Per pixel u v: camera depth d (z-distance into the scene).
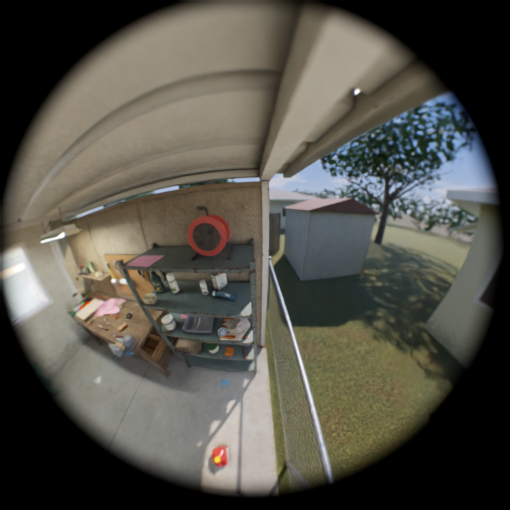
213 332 0.943
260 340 1.473
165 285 1.005
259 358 1.356
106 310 0.981
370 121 0.162
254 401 0.829
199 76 0.141
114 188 0.743
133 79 0.077
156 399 0.682
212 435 0.465
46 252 0.609
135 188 0.834
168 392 0.803
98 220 0.882
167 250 0.883
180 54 0.067
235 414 0.692
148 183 0.851
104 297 1.195
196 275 1.086
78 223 0.879
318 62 0.054
